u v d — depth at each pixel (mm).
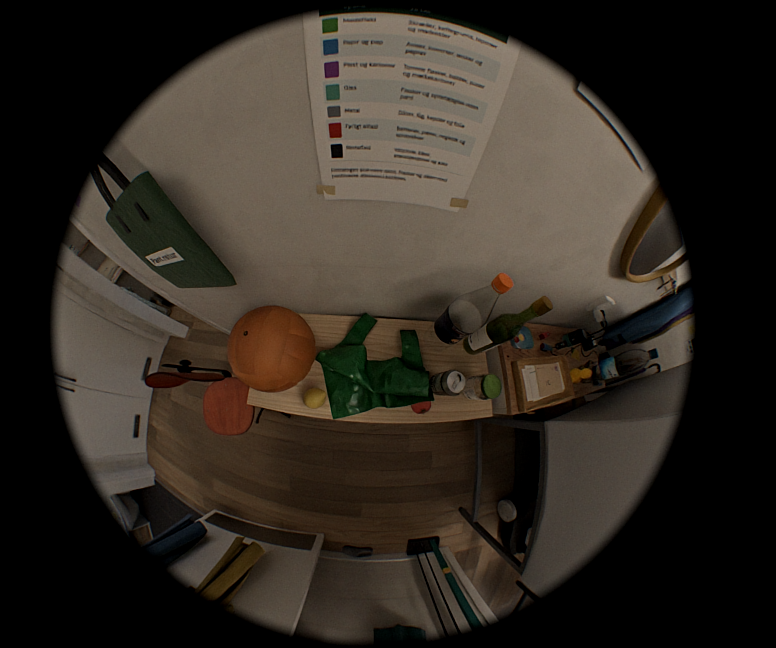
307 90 69
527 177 124
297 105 82
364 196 196
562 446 316
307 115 95
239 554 279
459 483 881
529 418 1060
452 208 199
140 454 548
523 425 545
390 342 505
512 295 378
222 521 526
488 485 851
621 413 167
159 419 851
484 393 344
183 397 1004
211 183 142
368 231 256
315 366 464
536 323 521
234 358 258
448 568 376
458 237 247
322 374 456
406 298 447
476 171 142
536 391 375
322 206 212
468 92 60
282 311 329
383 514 789
